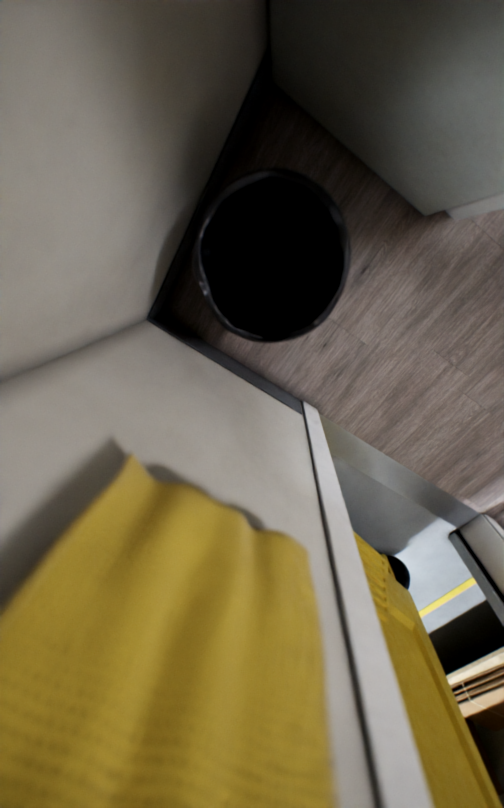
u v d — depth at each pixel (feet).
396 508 4.384
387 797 0.937
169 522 1.022
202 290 1.870
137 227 1.769
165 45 1.180
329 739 0.803
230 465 1.875
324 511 2.021
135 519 1.020
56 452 1.262
